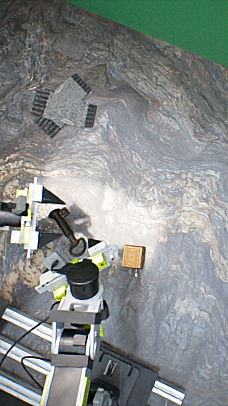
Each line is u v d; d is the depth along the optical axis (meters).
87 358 0.732
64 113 1.246
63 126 1.251
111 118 1.256
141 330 1.131
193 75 1.283
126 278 1.159
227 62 1.259
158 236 1.183
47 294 1.152
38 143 1.241
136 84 1.278
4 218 0.970
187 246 1.176
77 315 0.738
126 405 1.059
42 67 1.291
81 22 1.322
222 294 1.149
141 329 1.131
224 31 1.114
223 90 1.272
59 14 1.328
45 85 1.279
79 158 1.231
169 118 1.255
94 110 1.257
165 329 1.131
